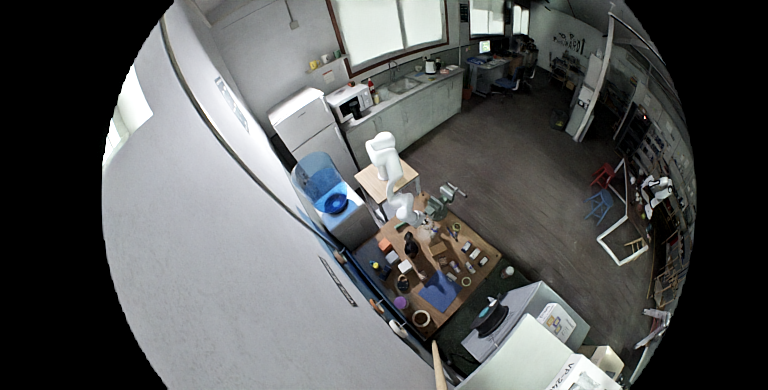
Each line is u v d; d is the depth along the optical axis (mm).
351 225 1327
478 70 3420
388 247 1208
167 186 106
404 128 2502
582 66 3224
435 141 2886
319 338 255
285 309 241
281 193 813
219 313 108
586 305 1183
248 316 151
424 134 3005
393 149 983
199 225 157
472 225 2065
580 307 1207
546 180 2205
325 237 1134
